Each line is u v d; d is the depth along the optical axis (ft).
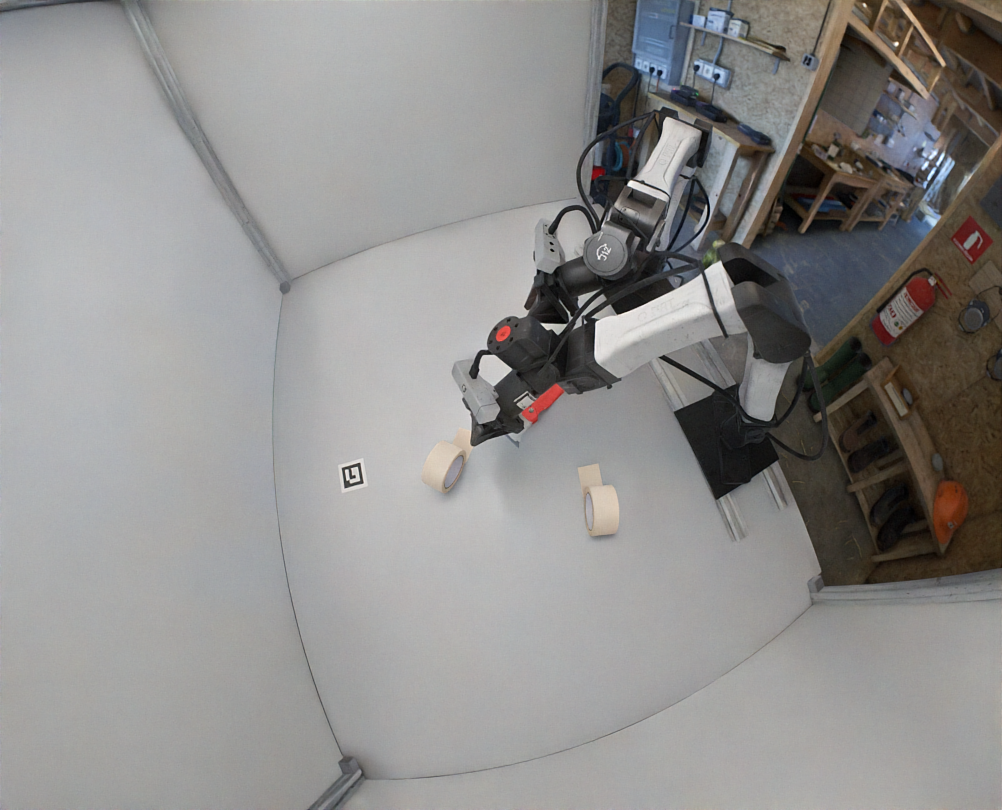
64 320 0.560
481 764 1.175
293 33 1.168
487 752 1.221
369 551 1.844
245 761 0.593
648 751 0.953
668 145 1.313
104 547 0.575
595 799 0.723
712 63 4.200
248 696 0.885
